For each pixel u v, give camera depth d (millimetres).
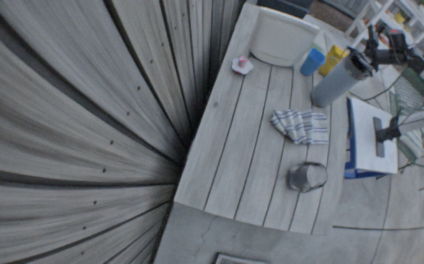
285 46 479
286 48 484
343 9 1512
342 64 347
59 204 156
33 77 95
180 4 311
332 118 513
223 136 493
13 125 86
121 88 241
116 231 345
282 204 436
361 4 1283
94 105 205
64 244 162
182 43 415
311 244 856
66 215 170
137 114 320
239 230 906
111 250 329
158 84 371
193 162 471
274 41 477
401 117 399
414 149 545
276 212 429
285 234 889
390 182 952
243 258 827
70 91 161
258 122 506
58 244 149
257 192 447
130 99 278
